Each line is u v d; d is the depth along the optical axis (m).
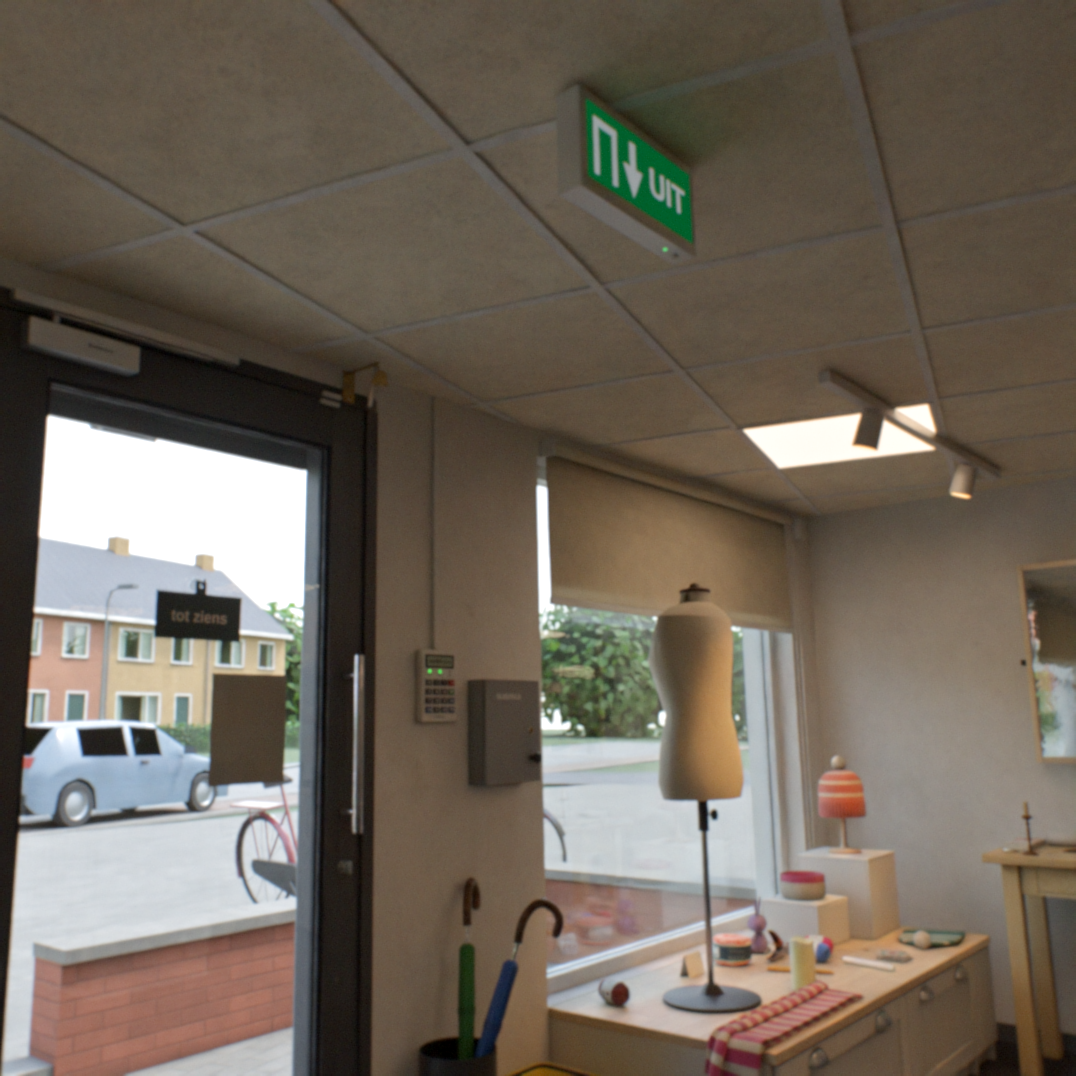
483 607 3.081
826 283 2.305
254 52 1.483
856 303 2.419
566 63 1.521
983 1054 3.870
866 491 4.408
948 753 4.384
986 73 1.563
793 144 1.746
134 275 2.199
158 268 2.168
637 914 5.272
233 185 1.844
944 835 4.351
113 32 1.435
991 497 4.405
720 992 3.086
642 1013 2.982
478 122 1.665
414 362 2.738
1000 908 4.175
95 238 2.032
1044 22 1.451
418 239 2.061
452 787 2.884
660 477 3.852
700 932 3.918
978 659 4.354
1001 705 4.272
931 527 4.554
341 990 2.504
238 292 2.294
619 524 3.670
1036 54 1.521
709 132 1.706
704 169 1.820
